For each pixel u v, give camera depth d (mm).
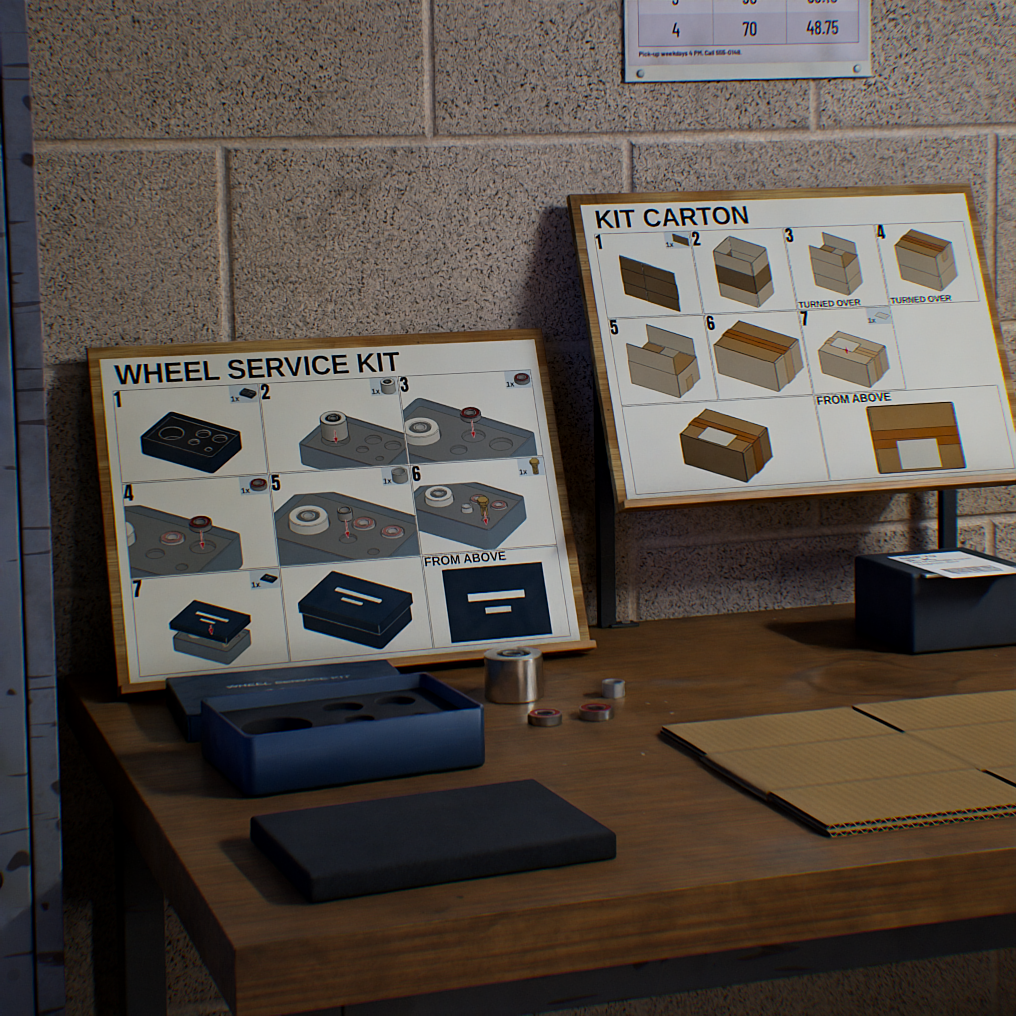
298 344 1993
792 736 1664
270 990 1264
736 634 2065
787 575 2199
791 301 2101
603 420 2010
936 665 1925
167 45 1953
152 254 1965
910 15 2187
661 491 2001
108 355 1938
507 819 1428
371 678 1715
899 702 1765
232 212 1985
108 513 1895
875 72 2180
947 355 2134
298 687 1692
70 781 1985
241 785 1560
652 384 2031
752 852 1409
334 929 1281
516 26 2056
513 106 2062
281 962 1265
